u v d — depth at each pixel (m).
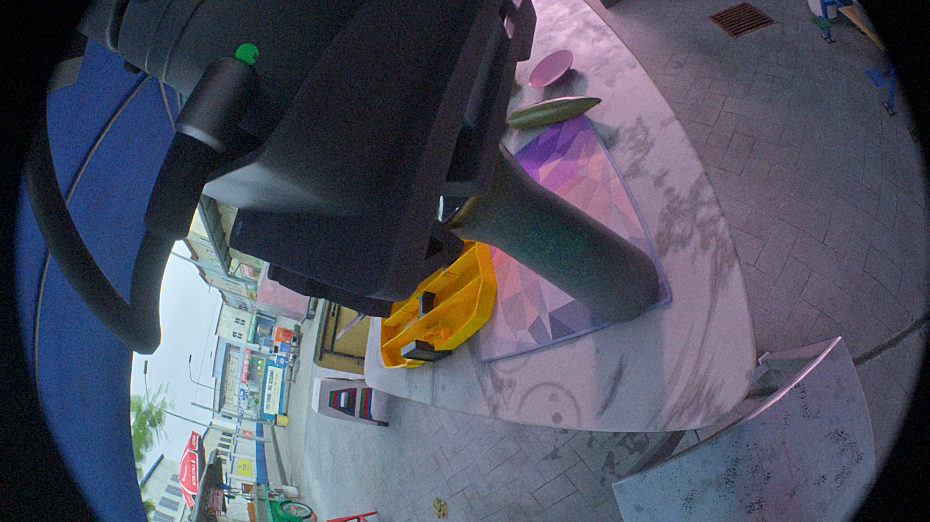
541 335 0.277
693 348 0.163
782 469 0.087
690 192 0.198
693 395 0.149
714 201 0.178
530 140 0.400
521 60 0.077
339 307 2.003
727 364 0.137
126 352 0.818
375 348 0.581
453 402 0.342
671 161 0.219
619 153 0.270
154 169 1.051
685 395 0.154
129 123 0.611
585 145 0.310
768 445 0.114
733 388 0.126
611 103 0.296
